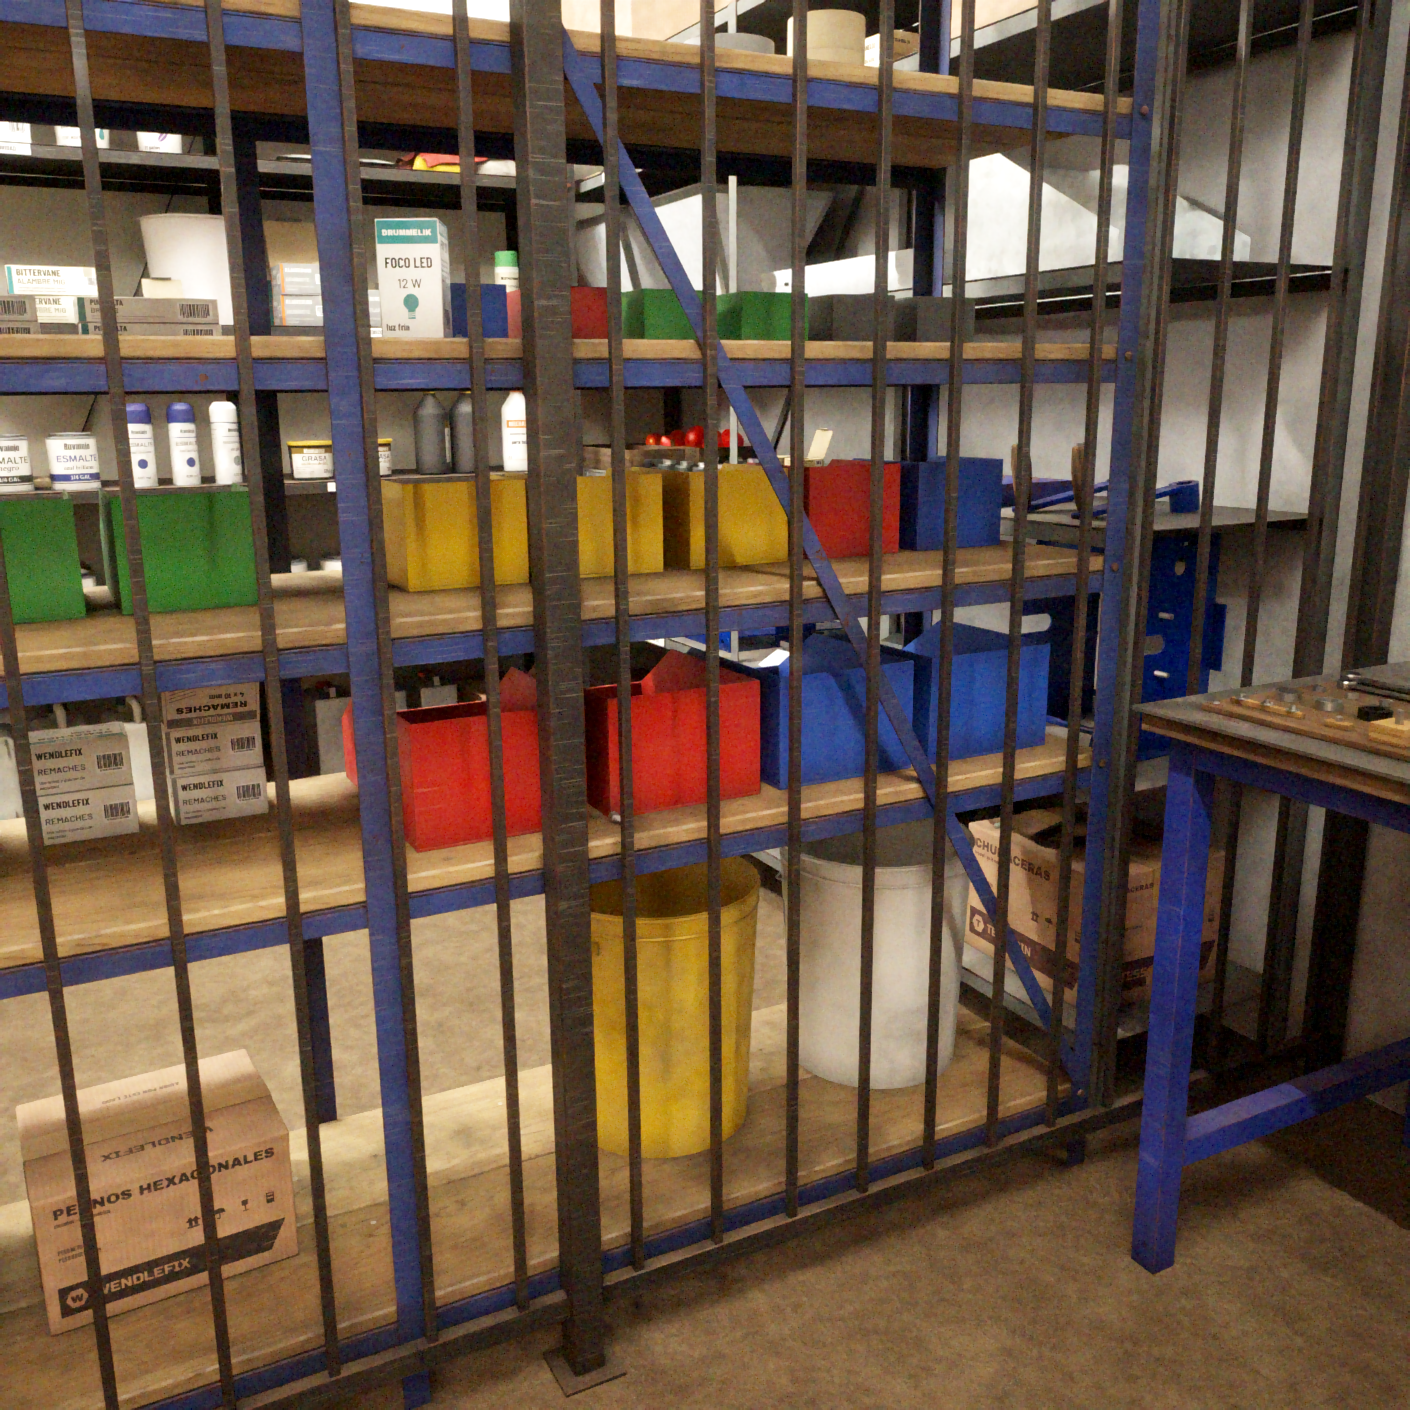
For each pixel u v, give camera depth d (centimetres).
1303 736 144.6
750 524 170.7
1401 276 188.0
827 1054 195.9
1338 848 208.4
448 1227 163.2
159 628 129.1
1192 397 231.4
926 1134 177.9
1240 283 217.6
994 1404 151.9
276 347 122.3
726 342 144.0
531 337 129.0
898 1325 165.0
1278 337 177.9
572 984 144.9
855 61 176.4
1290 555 217.3
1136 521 186.9
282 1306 149.4
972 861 175.6
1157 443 171.4
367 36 120.3
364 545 129.4
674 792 160.1
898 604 161.9
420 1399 152.5
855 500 177.5
